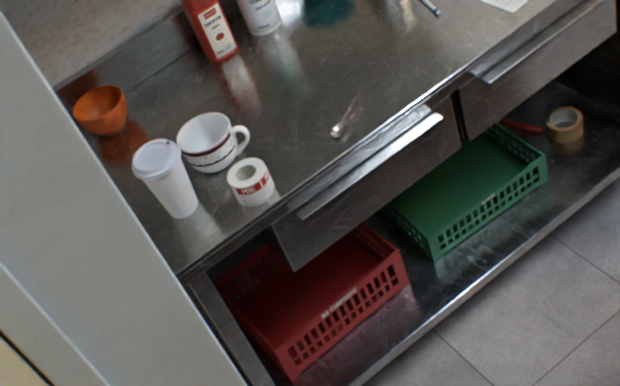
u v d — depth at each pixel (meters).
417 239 2.198
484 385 2.120
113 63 1.842
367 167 1.577
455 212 2.264
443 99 1.642
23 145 0.497
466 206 2.268
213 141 1.665
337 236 1.663
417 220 2.283
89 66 1.824
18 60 0.470
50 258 0.548
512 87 1.746
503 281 2.319
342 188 1.558
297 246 1.610
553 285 2.264
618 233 2.320
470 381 2.139
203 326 0.663
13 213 0.516
